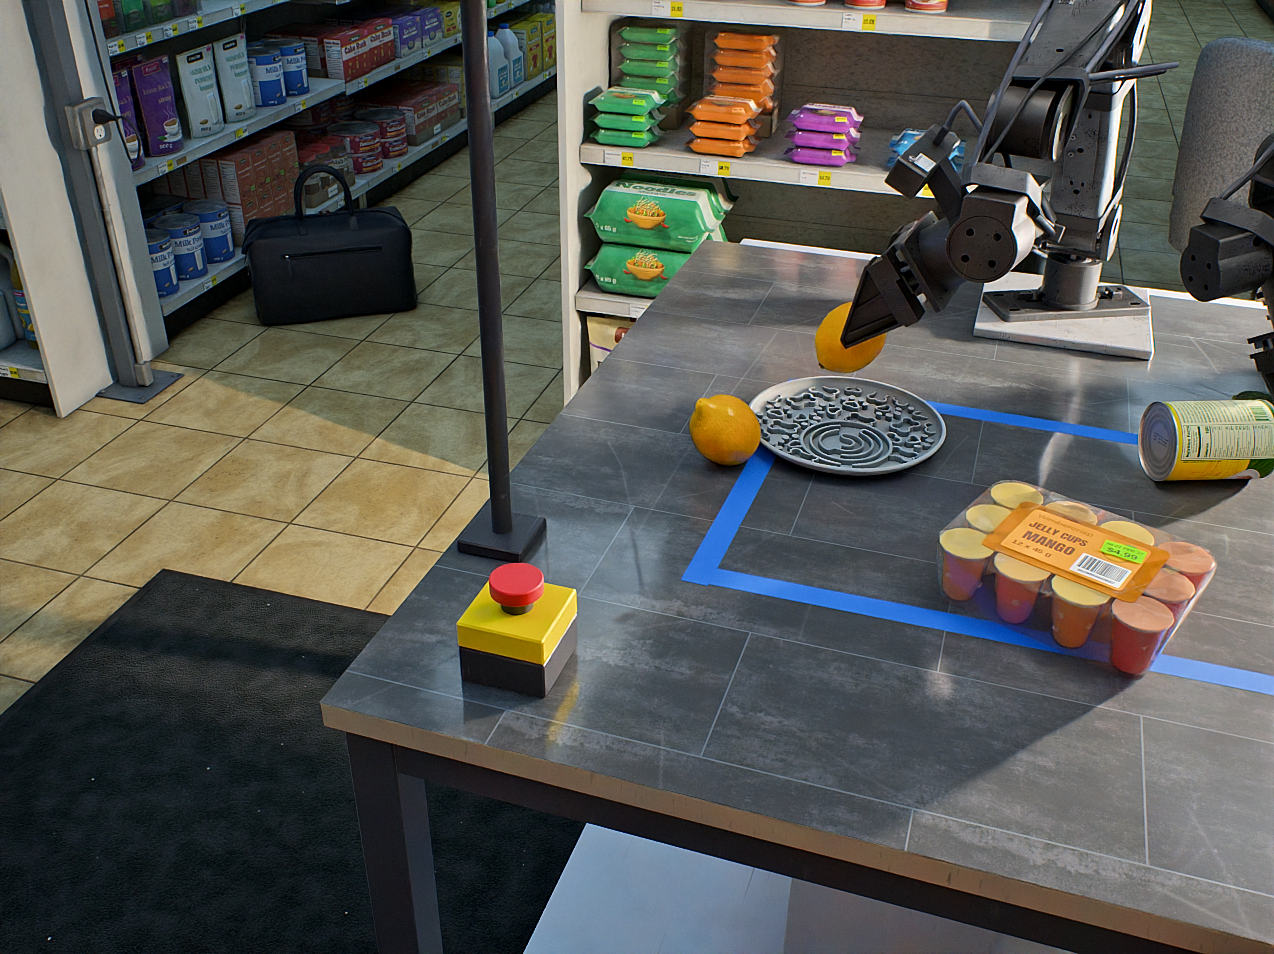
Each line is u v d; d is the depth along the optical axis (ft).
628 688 2.916
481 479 9.255
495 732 2.780
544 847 6.128
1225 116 8.976
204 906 5.792
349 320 11.807
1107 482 3.773
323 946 5.606
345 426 9.956
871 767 2.697
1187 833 2.542
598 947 4.745
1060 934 2.512
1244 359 4.561
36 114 9.221
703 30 8.293
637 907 4.912
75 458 9.459
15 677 7.227
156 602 7.847
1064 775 2.683
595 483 3.733
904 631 3.118
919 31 6.918
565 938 4.779
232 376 10.725
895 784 2.653
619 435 3.998
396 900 3.213
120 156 10.181
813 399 4.168
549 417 10.131
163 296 11.131
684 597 3.234
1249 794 2.640
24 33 8.983
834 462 3.783
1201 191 9.397
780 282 5.175
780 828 2.575
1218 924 2.344
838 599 3.232
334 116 14.879
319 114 14.361
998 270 3.269
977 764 2.709
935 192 3.540
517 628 2.828
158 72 10.918
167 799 6.378
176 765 6.592
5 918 5.720
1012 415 4.150
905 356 4.550
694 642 3.070
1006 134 3.353
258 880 5.929
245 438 9.764
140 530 8.599
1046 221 3.419
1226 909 2.374
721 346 4.609
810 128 7.334
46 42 8.998
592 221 7.936
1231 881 2.434
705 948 4.747
